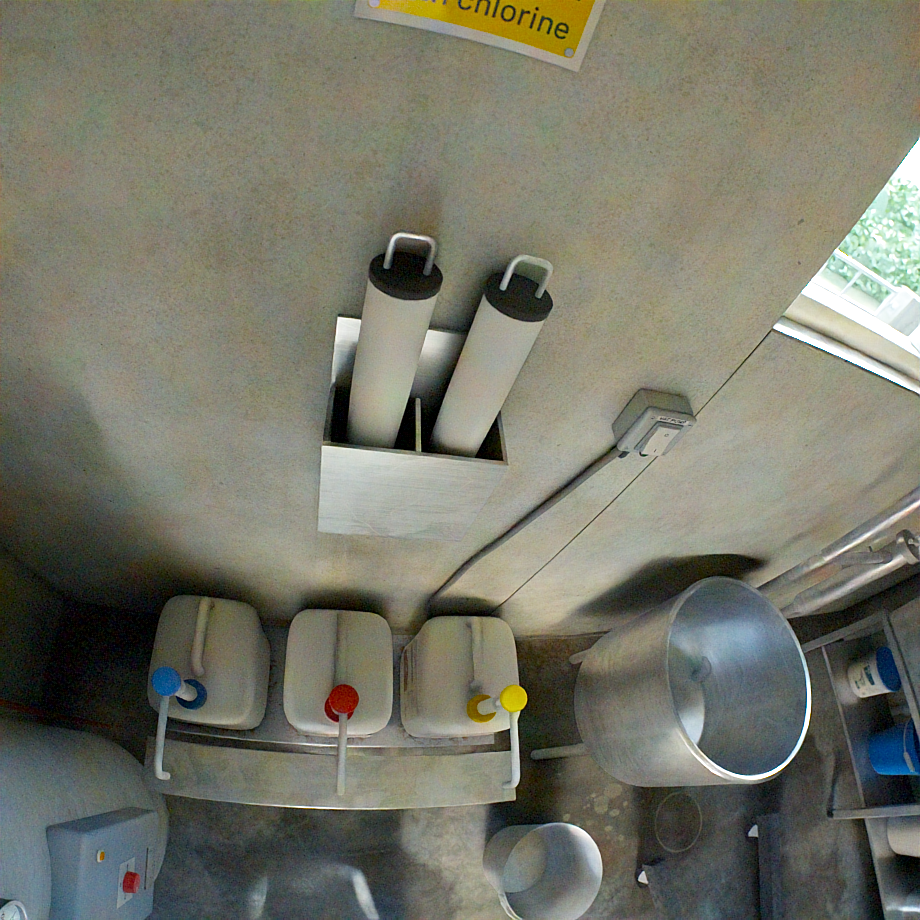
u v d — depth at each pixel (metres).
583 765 1.338
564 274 0.412
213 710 0.847
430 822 1.153
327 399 0.544
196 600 0.976
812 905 1.073
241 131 0.290
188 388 0.515
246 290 0.412
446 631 1.079
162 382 0.503
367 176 0.331
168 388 0.512
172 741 0.924
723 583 0.975
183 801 1.024
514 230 0.374
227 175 0.317
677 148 0.304
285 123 0.289
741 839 1.229
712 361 0.502
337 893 0.976
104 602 1.246
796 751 0.740
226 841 0.992
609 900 1.069
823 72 0.231
